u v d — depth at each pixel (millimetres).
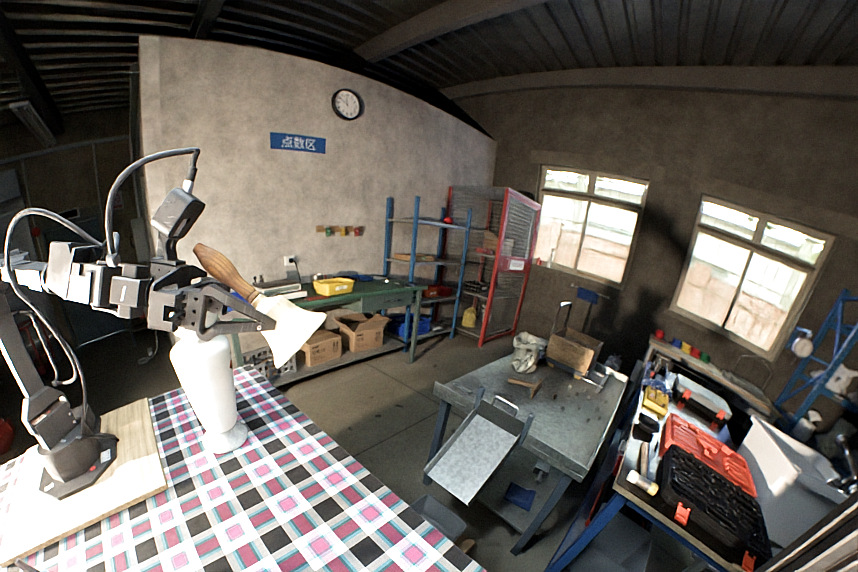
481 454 1047
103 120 2056
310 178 1911
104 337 3942
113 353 3285
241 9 1059
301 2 1072
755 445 721
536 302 3515
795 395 1192
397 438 1972
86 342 3765
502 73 2009
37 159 1763
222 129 1314
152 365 2895
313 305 1915
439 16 1145
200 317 240
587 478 1667
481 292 3351
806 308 916
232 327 259
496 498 1367
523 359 1416
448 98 2738
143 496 439
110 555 348
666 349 1979
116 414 628
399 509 464
